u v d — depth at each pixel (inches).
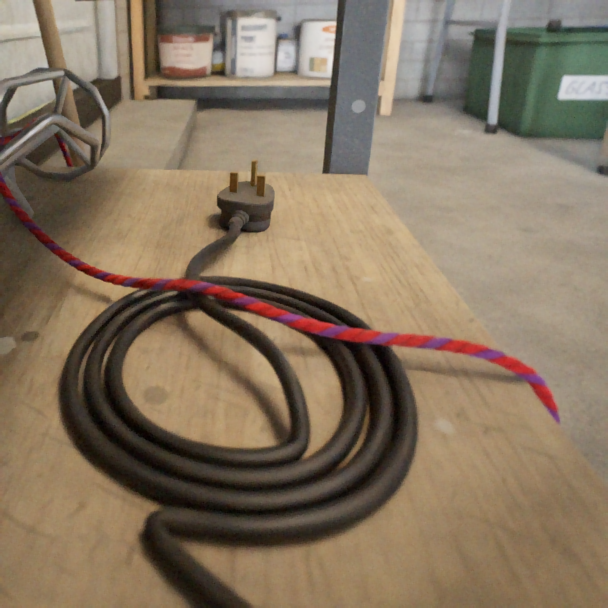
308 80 67.61
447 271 27.61
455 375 9.14
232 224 14.26
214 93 83.34
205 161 48.96
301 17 77.21
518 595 5.73
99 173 21.25
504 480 7.11
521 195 38.10
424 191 39.48
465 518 6.60
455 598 5.72
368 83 19.07
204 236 15.05
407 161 47.15
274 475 6.95
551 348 21.27
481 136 55.18
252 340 8.91
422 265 13.02
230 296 9.93
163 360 9.75
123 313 10.78
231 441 7.88
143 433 7.80
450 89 76.89
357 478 6.92
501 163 45.77
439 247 30.35
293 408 7.70
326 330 9.58
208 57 72.11
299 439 7.42
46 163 38.79
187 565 5.85
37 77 18.00
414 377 9.12
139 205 17.60
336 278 12.51
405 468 7.05
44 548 6.38
